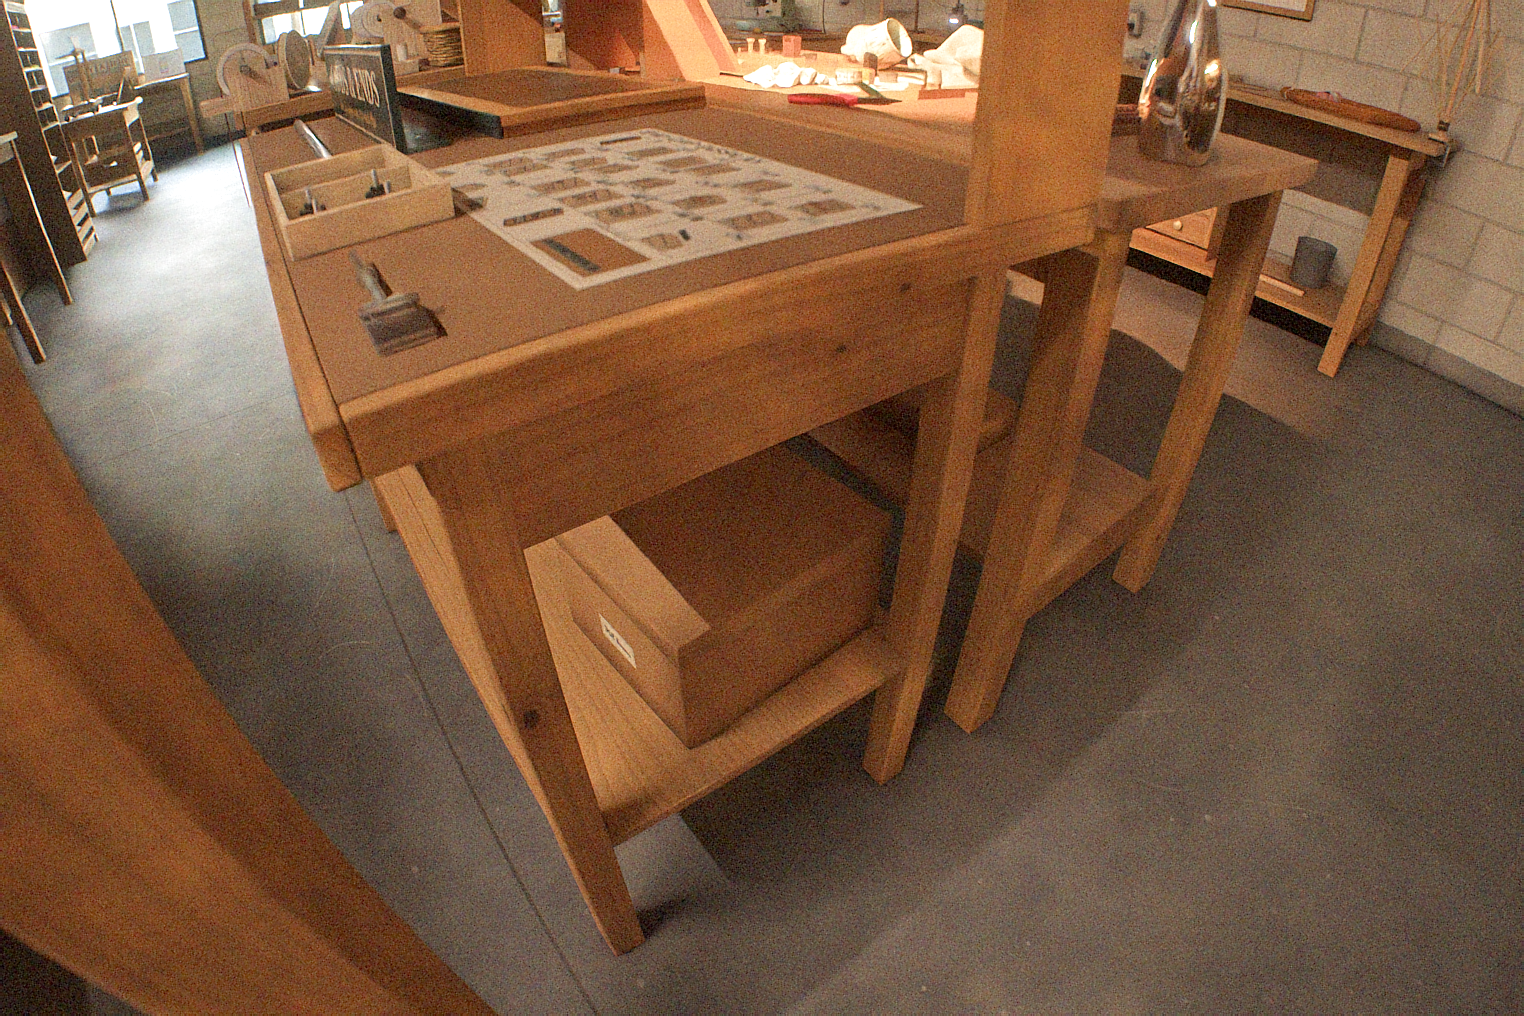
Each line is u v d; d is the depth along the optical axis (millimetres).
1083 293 712
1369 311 2207
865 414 1383
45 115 3218
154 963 204
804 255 450
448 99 962
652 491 515
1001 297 641
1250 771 1035
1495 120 1744
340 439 305
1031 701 1187
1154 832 969
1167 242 2595
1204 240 2440
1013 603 961
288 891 236
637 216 521
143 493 1660
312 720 1138
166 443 1857
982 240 506
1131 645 1275
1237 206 962
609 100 859
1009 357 2200
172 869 194
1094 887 909
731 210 529
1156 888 896
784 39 1327
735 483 894
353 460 314
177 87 6276
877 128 817
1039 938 857
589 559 786
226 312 2658
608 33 1392
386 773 1066
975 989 809
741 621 735
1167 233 2553
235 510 1606
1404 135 1672
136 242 3762
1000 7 414
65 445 1861
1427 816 914
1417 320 2211
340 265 468
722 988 823
